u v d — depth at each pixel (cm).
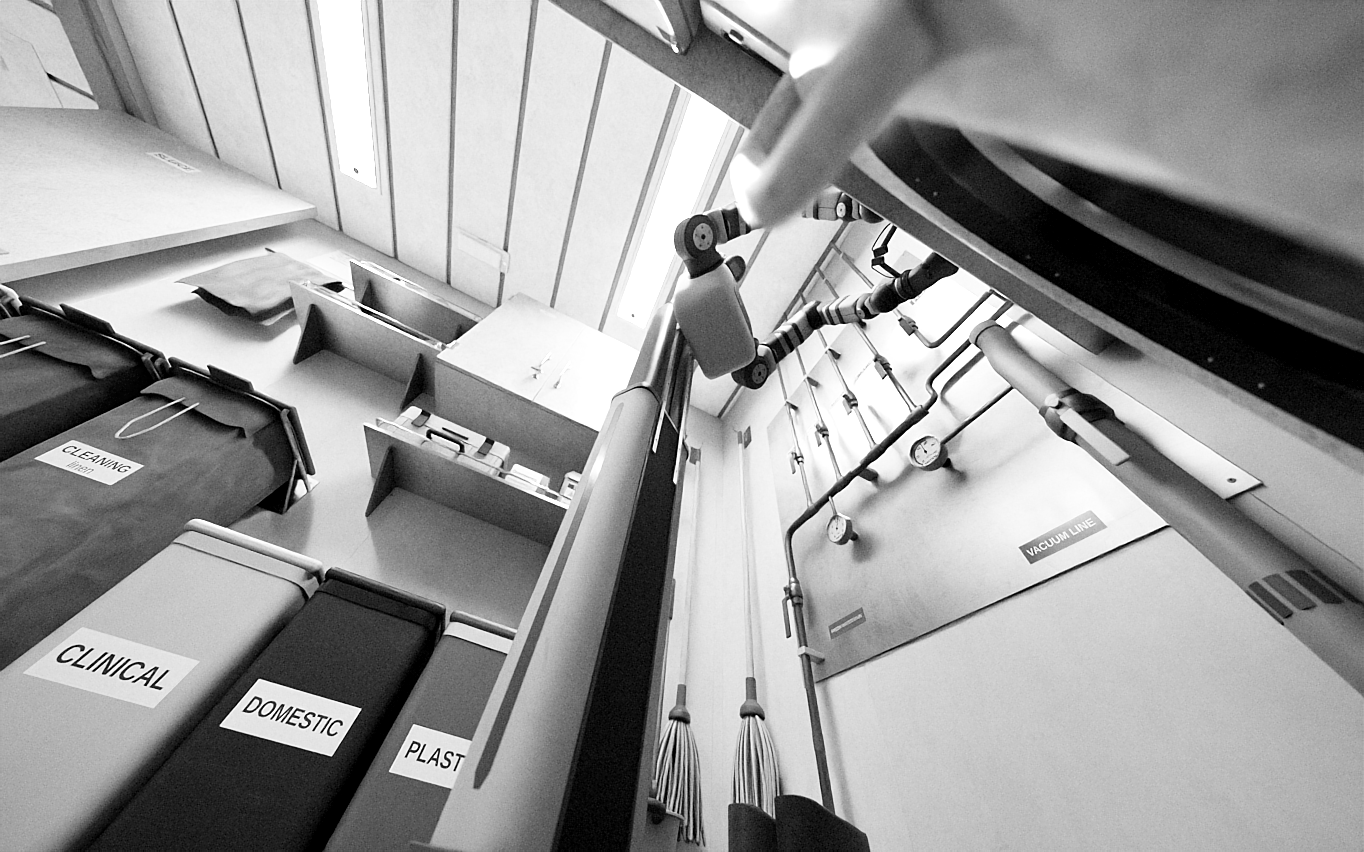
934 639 65.3
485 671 73.5
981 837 50.1
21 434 72.6
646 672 43.3
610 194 166.7
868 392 107.9
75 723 50.6
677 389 85.0
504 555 120.1
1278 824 32.5
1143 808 39.2
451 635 75.2
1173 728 39.3
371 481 117.7
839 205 81.9
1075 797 43.8
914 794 59.3
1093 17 5.1
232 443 83.5
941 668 62.5
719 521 172.5
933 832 55.1
